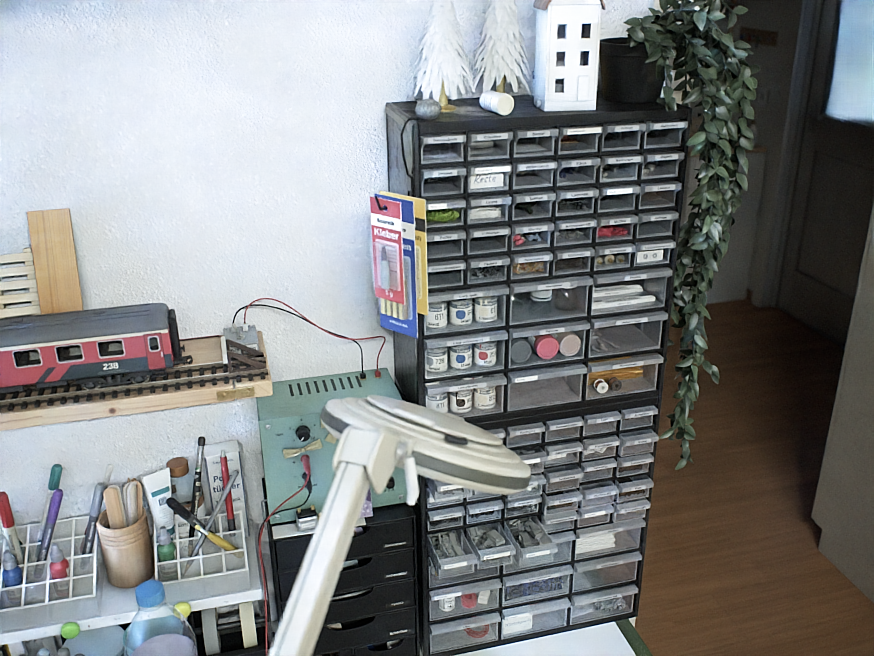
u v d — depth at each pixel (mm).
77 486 1260
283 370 1275
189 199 1143
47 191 1093
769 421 3466
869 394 2428
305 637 609
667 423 3461
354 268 1242
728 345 4122
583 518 1337
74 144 1080
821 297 4194
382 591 1268
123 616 1153
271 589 1422
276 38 1094
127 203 1124
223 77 1095
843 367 2524
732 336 4215
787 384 3753
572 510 1305
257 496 1346
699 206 1195
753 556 2705
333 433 819
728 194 1164
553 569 1341
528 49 1184
